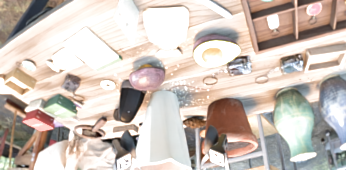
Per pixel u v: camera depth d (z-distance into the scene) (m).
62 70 0.476
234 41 0.365
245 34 0.386
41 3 0.644
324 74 0.483
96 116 0.683
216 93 0.561
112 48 0.419
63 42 0.394
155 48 0.421
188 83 0.523
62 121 0.727
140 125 0.705
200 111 0.646
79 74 0.491
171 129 0.475
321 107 0.477
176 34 0.373
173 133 0.471
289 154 3.986
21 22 0.559
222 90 0.548
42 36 0.382
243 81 0.514
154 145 0.445
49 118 0.600
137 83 0.431
